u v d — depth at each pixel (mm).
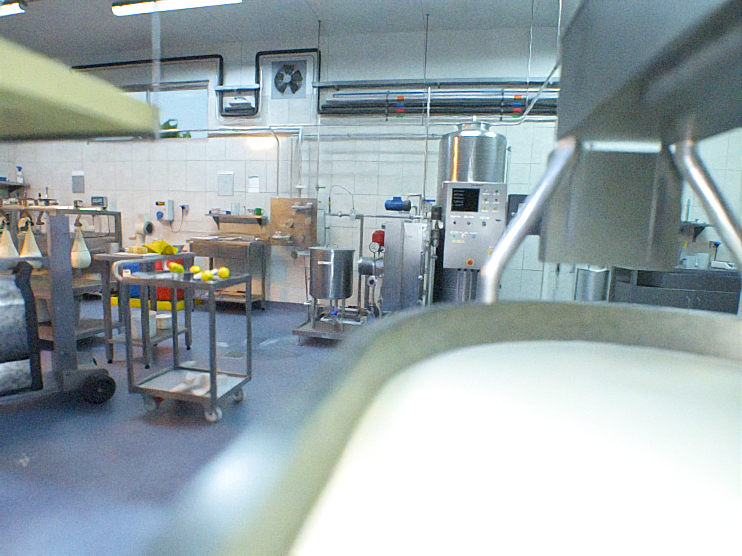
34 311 2129
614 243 1533
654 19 750
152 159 5243
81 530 1371
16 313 2074
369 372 935
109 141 5398
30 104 882
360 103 4635
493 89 4339
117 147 5327
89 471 1708
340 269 3572
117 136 1166
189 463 1821
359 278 4290
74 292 3126
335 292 3582
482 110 4319
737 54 599
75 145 5458
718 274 3582
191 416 2266
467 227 3282
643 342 1514
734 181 3983
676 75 754
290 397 610
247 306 2452
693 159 1359
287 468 456
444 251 3341
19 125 1095
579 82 1231
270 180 4957
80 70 5307
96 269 5625
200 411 2332
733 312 3619
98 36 4697
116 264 2157
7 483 1579
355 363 784
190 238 4705
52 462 1749
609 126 1254
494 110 4295
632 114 1113
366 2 3866
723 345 1383
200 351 3402
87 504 1504
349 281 3663
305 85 4729
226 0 3703
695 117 1096
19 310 2083
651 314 1495
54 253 2235
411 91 4509
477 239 3278
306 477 526
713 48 638
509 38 4245
